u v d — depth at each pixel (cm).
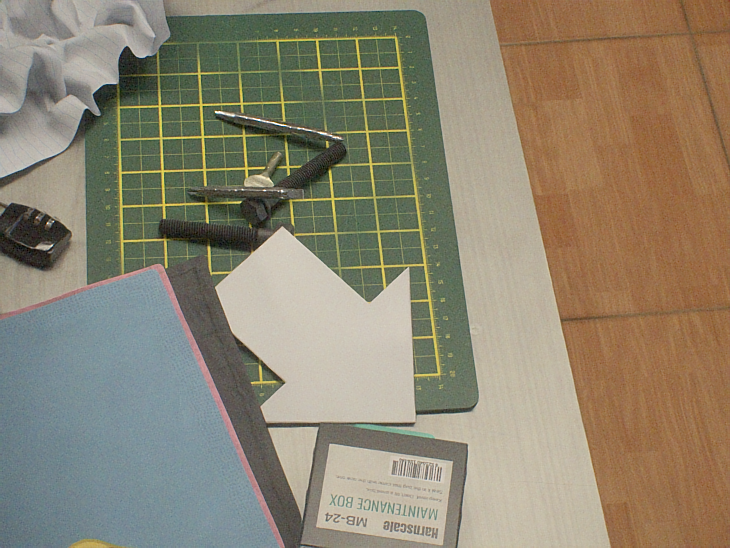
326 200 121.0
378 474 105.6
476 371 115.1
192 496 108.8
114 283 116.1
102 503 108.3
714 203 231.1
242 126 123.8
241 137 123.3
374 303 115.4
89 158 121.7
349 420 112.3
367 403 112.8
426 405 113.2
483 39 129.6
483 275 119.0
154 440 110.5
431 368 114.6
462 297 117.5
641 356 218.5
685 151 235.3
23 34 126.2
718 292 224.0
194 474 109.6
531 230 121.1
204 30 128.1
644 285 223.9
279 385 113.3
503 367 115.4
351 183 121.8
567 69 241.4
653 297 223.1
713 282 224.7
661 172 233.3
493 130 125.3
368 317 115.0
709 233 228.6
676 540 205.9
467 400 113.5
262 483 109.8
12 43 121.6
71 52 124.5
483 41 129.5
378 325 114.9
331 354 113.9
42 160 121.9
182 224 118.1
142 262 117.6
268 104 125.0
